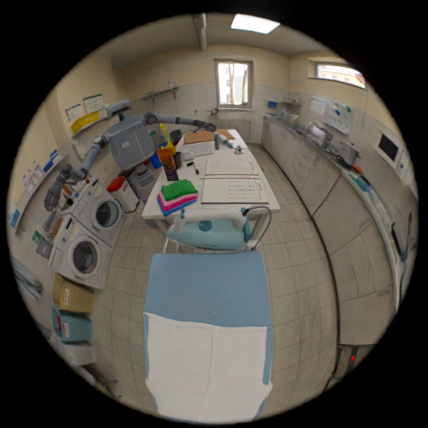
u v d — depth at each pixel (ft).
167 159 1.737
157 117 2.630
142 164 3.453
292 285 3.262
